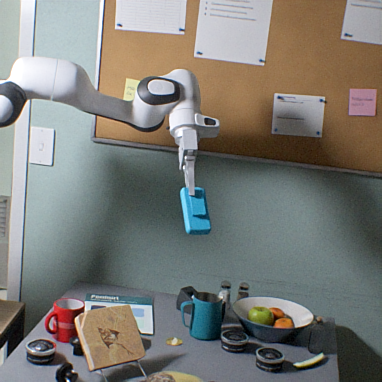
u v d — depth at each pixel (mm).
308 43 2295
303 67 2311
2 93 1950
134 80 2392
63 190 2511
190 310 2331
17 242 2562
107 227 2515
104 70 2399
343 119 2325
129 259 2527
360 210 2386
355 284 2435
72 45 2410
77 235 2536
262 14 2296
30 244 2566
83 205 2512
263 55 2320
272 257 2456
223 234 2464
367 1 2245
